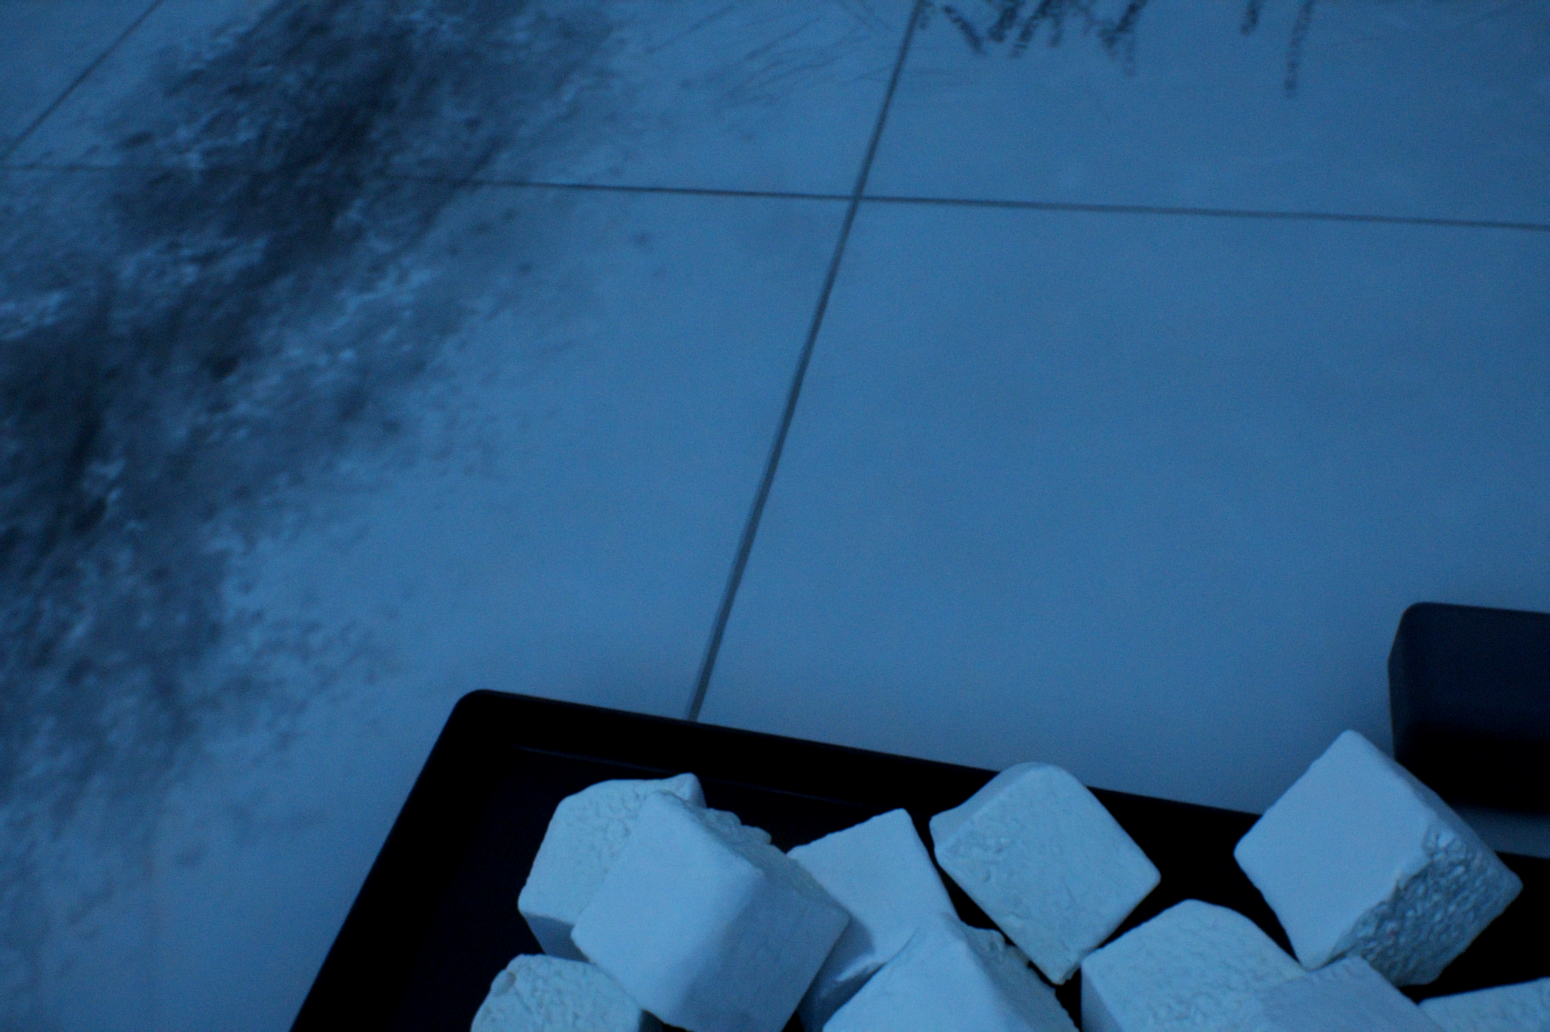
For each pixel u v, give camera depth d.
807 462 0.471
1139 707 0.393
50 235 0.610
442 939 0.356
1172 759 0.381
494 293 0.551
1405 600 0.410
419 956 0.353
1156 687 0.397
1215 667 0.400
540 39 0.686
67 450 0.511
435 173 0.614
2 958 0.371
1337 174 0.552
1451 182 0.542
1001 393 0.485
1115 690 0.398
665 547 0.451
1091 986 0.299
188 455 0.499
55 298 0.577
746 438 0.482
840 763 0.361
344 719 0.416
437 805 0.373
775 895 0.288
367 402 0.513
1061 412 0.476
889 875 0.319
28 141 0.670
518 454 0.487
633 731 0.375
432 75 0.672
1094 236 0.540
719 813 0.314
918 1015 0.286
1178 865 0.351
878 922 0.311
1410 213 0.532
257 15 0.734
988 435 0.472
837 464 0.469
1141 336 0.499
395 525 0.469
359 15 0.722
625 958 0.287
